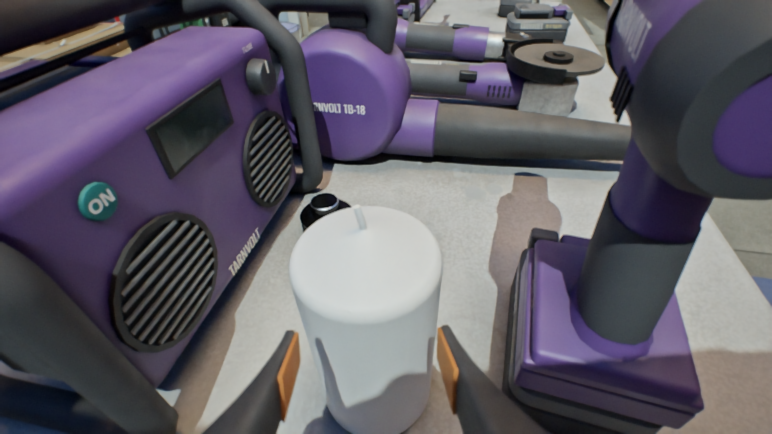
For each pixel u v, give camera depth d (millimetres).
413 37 701
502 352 266
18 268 128
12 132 166
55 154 156
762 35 88
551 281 208
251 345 275
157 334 213
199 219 238
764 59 89
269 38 304
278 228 372
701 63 97
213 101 240
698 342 268
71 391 240
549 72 459
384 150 445
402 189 416
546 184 416
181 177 222
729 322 280
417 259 159
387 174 439
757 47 88
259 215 317
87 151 166
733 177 108
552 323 190
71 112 181
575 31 856
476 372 102
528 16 770
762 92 94
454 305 298
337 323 148
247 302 305
